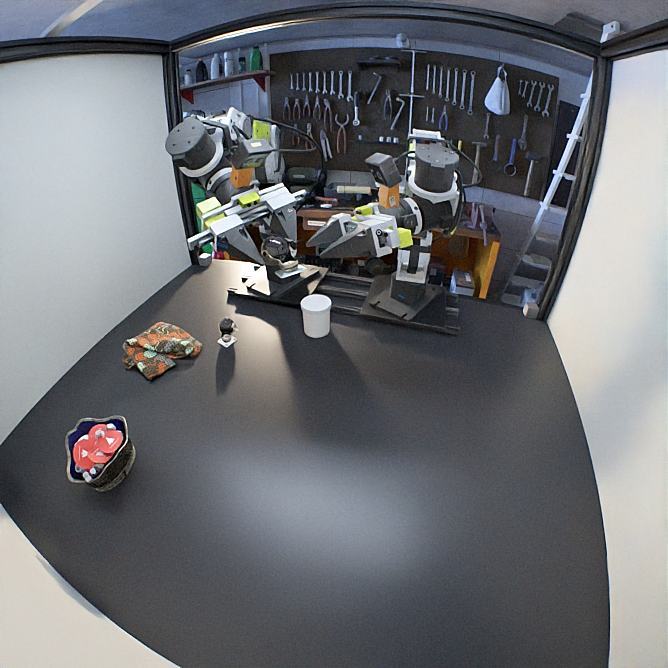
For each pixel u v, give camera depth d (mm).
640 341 393
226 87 1896
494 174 1835
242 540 395
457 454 519
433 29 1240
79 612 205
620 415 415
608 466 407
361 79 1674
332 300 921
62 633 132
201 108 2034
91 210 642
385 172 378
